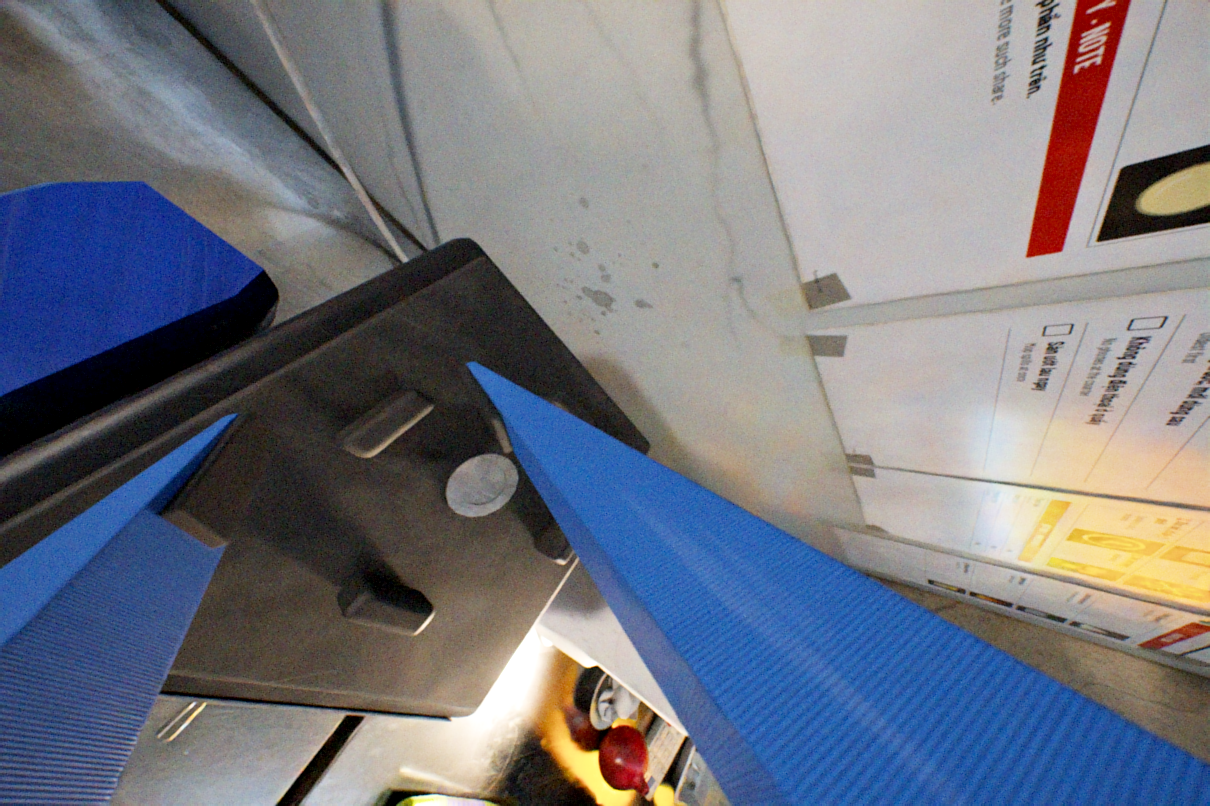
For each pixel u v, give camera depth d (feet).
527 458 0.165
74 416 0.431
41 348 0.359
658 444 1.746
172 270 0.421
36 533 0.273
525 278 1.037
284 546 0.378
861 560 1.902
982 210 0.463
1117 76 0.337
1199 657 1.219
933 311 0.606
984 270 0.519
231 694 0.374
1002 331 0.580
